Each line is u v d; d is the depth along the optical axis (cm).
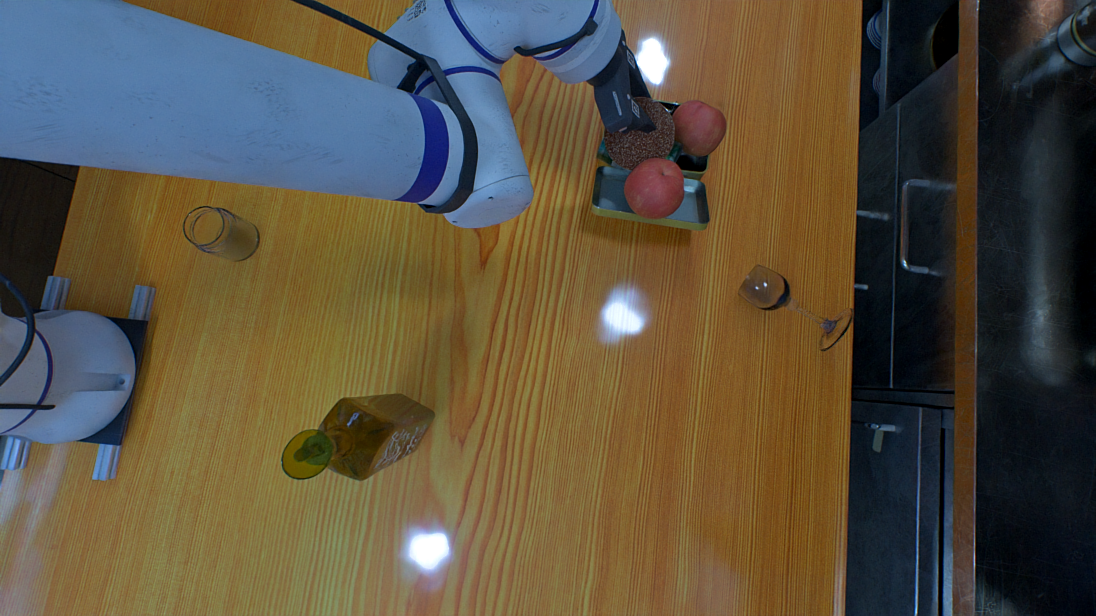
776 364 80.0
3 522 76.9
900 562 75.4
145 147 29.6
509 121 53.0
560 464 78.0
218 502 77.2
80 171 84.4
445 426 78.7
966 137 70.8
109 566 76.0
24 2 24.4
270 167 35.2
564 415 79.0
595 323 80.9
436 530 76.7
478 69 51.7
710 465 77.9
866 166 97.1
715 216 83.3
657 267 82.1
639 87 67.9
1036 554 61.6
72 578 75.8
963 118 71.8
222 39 32.0
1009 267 66.4
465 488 77.5
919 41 99.1
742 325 80.9
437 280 81.9
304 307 81.3
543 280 81.9
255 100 32.4
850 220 83.2
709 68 86.9
